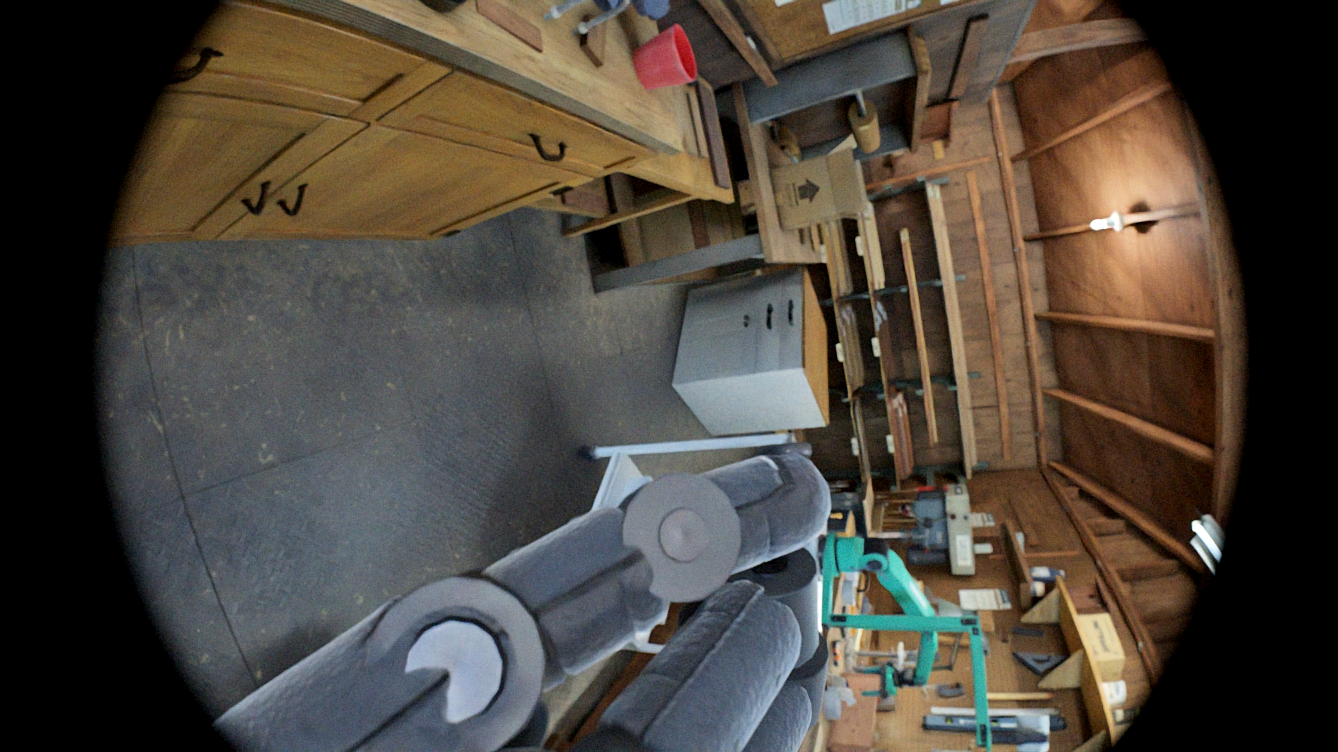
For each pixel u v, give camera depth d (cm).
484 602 6.2
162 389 86.7
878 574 155.0
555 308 207.0
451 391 154.9
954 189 412.9
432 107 66.6
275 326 109.9
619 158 108.4
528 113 74.8
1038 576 266.3
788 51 167.0
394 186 93.4
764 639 7.7
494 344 173.9
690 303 329.2
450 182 99.4
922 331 415.2
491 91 65.1
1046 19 305.1
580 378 215.9
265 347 107.3
